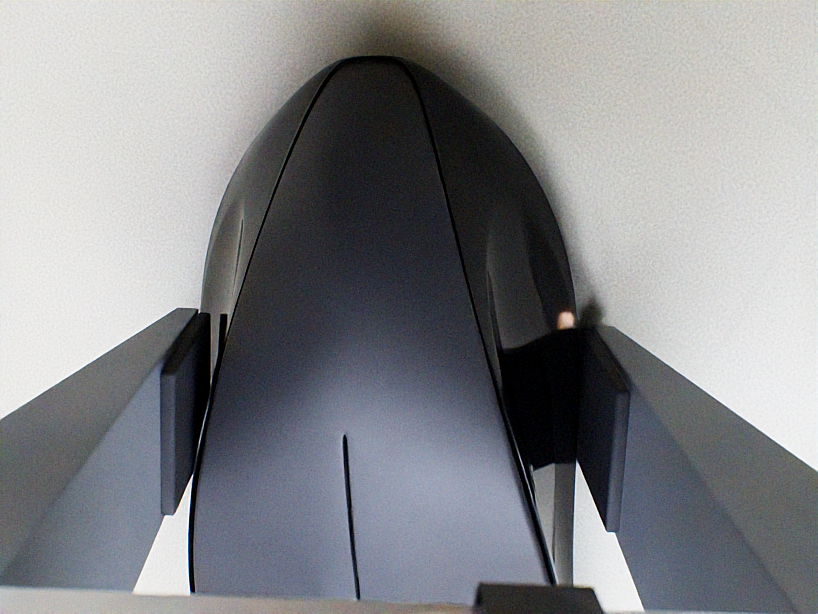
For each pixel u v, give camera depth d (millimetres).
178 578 216
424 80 174
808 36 176
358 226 160
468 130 173
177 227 200
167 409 158
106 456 128
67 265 205
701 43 179
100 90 197
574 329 183
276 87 191
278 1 188
